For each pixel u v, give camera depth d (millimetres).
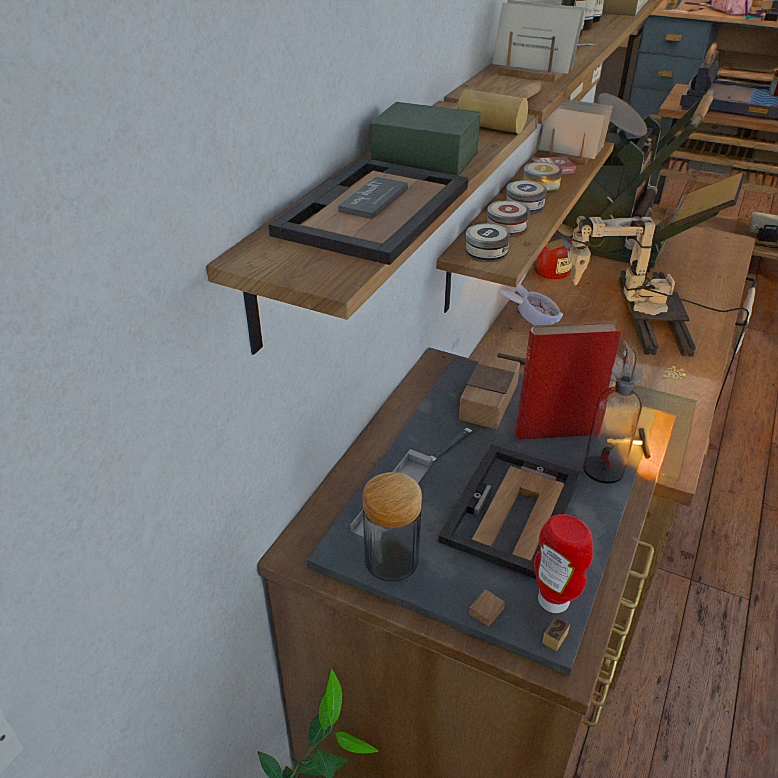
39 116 590
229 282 831
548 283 2228
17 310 622
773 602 2292
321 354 1158
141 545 871
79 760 878
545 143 1940
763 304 3655
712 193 2243
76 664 823
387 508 1015
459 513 1190
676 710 2019
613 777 1880
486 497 1229
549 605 1055
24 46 562
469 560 1137
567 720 1012
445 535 1155
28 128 584
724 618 2247
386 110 1067
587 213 2295
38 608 744
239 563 1105
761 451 2826
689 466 1614
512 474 1260
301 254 853
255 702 1302
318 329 1126
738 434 2902
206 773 1202
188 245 798
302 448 1190
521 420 1327
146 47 669
